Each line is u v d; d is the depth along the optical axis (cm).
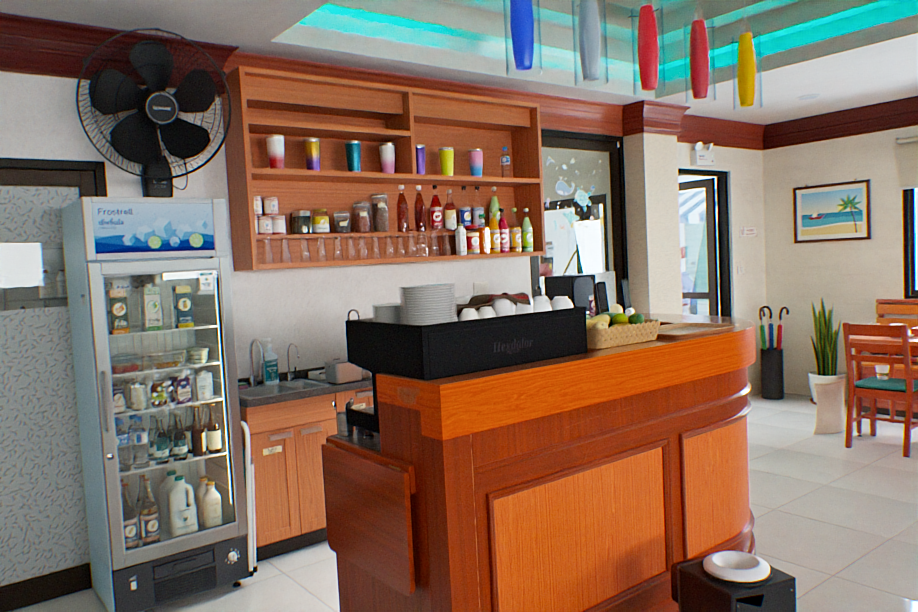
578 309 267.1
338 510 262.1
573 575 255.8
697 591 236.9
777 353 688.7
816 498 419.5
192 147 343.4
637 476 276.7
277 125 379.8
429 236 471.9
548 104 533.3
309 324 423.0
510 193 516.1
